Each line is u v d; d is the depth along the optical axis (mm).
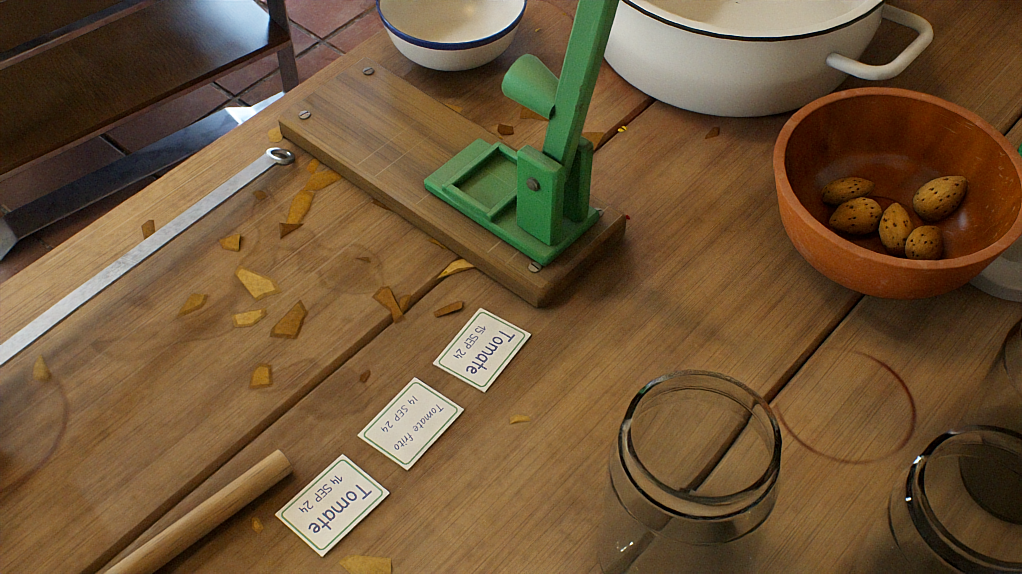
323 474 592
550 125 605
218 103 1954
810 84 737
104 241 693
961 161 684
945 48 807
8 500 584
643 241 694
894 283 619
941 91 779
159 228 699
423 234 697
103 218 704
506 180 689
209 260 684
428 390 625
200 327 652
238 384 628
